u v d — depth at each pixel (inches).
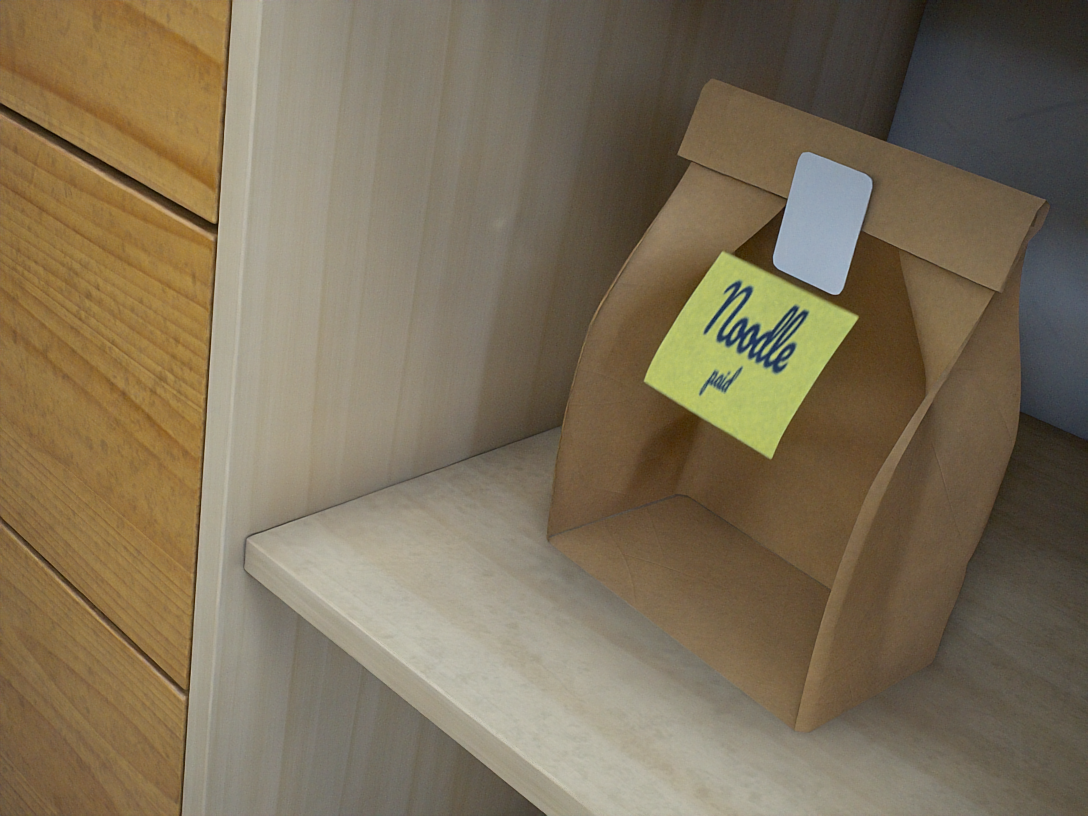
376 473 24.63
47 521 26.90
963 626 23.87
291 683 25.37
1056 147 31.73
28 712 29.81
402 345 23.66
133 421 23.50
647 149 26.77
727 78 27.86
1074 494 29.73
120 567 25.10
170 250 21.41
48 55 22.73
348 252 21.68
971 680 22.35
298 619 24.71
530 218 24.88
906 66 33.75
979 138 32.99
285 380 21.83
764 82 29.01
